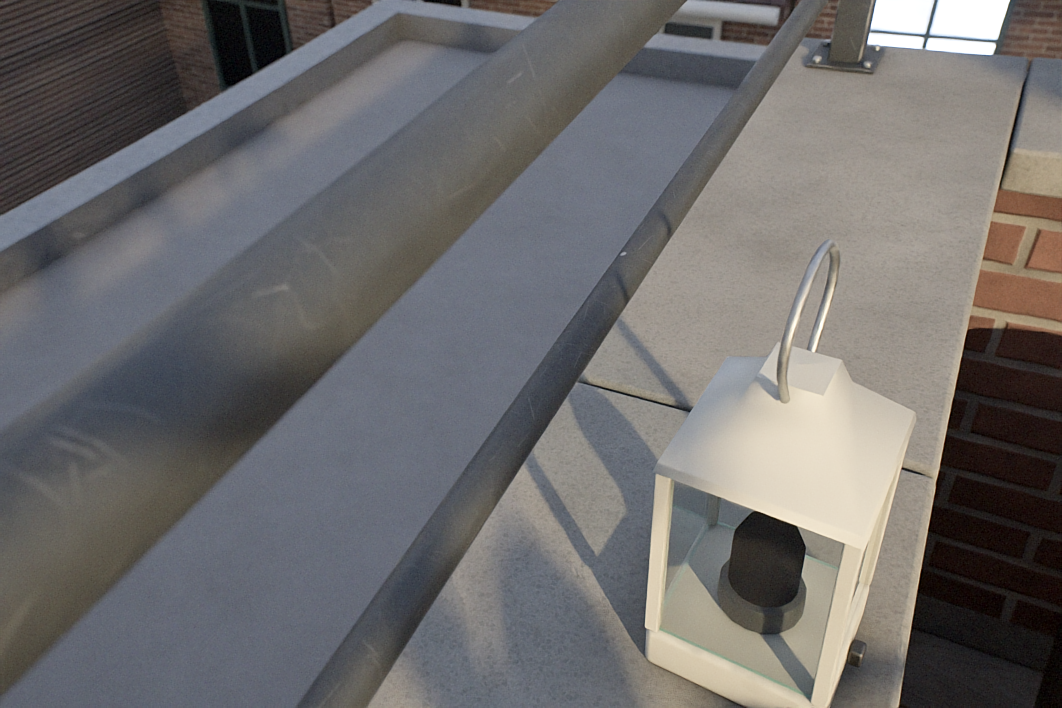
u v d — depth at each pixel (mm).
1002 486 1367
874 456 494
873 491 482
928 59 1310
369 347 2168
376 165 321
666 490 511
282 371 263
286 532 1745
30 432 222
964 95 1219
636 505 696
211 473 246
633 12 458
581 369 543
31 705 1503
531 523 685
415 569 421
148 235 2569
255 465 1882
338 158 2904
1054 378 1255
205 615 1612
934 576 1498
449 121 349
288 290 271
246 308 262
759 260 946
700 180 702
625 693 581
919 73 1277
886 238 970
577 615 624
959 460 1372
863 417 501
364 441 1926
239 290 266
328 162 2884
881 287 904
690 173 701
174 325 253
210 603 1631
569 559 659
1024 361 1258
